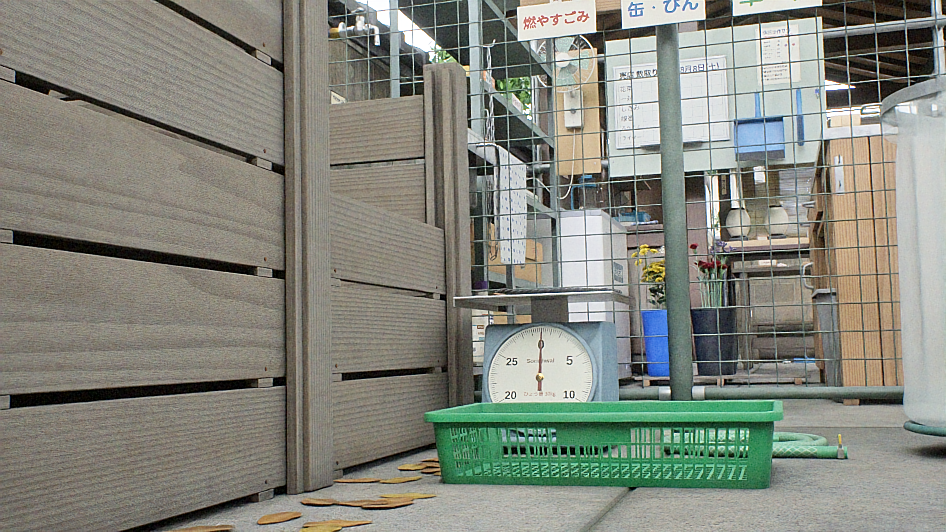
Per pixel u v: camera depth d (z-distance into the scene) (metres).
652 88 5.334
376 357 1.704
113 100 1.057
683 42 5.316
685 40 5.313
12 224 0.909
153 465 1.092
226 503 1.302
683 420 1.332
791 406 3.066
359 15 2.937
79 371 0.985
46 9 0.966
